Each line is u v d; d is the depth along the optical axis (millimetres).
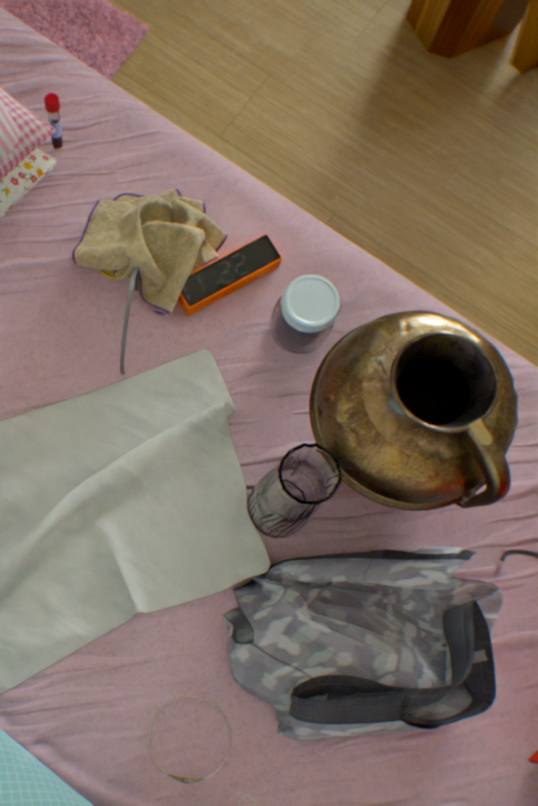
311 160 1833
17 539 1092
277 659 1013
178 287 1122
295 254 1179
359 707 981
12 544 1090
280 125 1850
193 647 1066
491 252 1790
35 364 1144
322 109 1859
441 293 1770
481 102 1865
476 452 891
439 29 1815
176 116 1853
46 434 1122
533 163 1834
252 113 1856
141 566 1084
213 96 1864
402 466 927
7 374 1141
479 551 1093
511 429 944
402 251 1789
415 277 1777
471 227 1802
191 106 1859
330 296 1068
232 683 1058
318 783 1033
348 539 1096
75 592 1078
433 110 1860
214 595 1080
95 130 1215
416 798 1029
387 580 1017
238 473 1108
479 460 894
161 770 1035
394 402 930
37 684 1055
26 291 1164
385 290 1168
